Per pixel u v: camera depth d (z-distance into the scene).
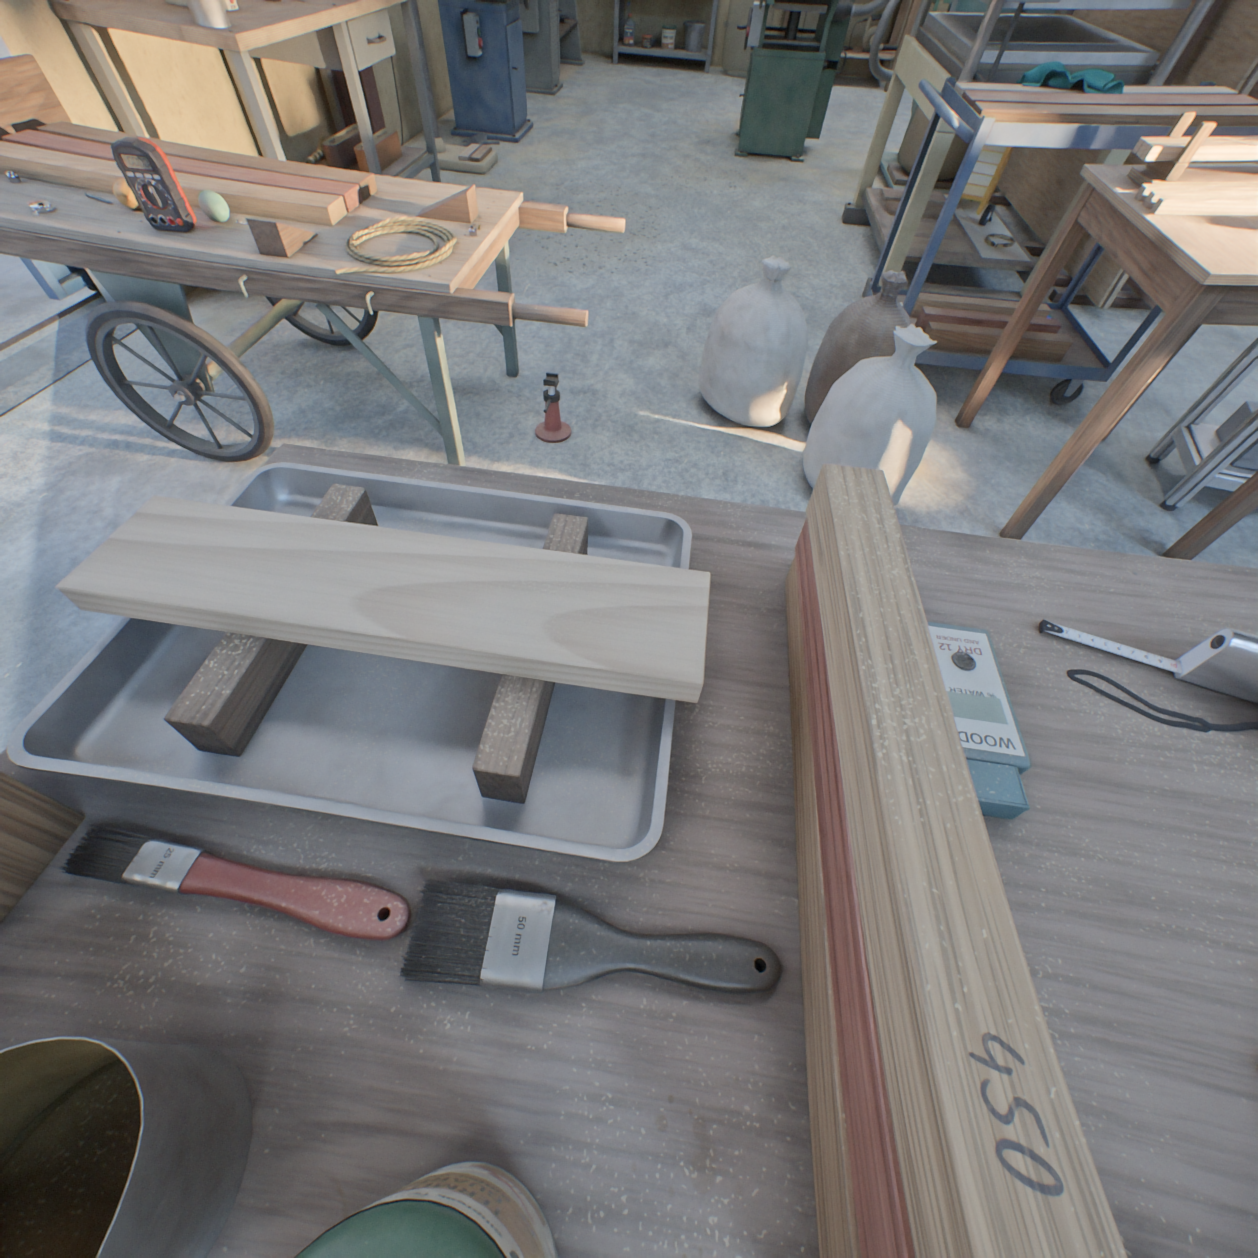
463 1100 0.299
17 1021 0.314
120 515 1.656
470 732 0.426
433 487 0.545
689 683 0.379
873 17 5.700
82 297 2.421
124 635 0.430
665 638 0.398
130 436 1.881
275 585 0.410
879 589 0.352
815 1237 0.277
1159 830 0.407
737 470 1.928
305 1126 0.291
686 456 1.962
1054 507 1.888
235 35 1.898
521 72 4.185
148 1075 0.240
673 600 0.419
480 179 3.674
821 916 0.322
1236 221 1.350
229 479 1.777
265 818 0.382
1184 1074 0.324
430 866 0.369
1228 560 1.761
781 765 0.424
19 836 0.341
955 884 0.246
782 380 1.907
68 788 0.389
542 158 4.019
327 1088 0.300
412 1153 0.287
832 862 0.319
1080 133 1.681
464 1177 0.228
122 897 0.350
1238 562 1.757
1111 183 1.523
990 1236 0.184
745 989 0.326
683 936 0.339
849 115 5.221
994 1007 0.219
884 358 1.581
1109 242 1.511
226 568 0.418
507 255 1.918
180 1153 0.242
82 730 0.406
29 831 0.346
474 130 4.231
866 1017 0.257
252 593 0.405
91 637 1.396
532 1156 0.287
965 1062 0.209
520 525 0.559
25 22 1.889
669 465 1.926
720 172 4.026
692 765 0.421
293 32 2.133
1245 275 1.178
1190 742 0.453
